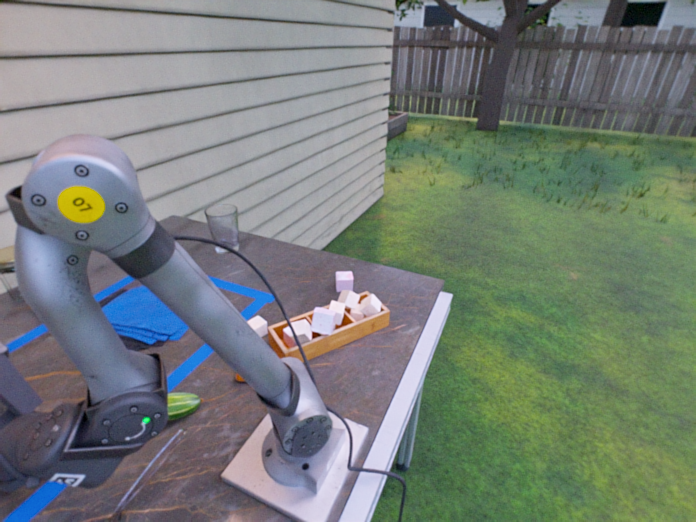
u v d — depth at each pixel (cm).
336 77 237.2
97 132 114.3
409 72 724.3
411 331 80.4
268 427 58.8
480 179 415.9
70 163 24.6
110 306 80.8
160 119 132.5
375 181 343.9
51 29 98.5
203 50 143.5
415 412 118.1
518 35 626.8
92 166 25.2
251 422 61.0
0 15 89.2
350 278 91.4
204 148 153.0
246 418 61.6
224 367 71.0
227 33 151.1
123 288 92.7
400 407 64.2
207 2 139.1
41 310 29.7
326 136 243.2
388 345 76.7
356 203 313.0
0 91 91.9
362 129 289.9
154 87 127.5
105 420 34.6
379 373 70.2
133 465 54.6
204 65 144.7
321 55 216.4
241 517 48.9
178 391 66.1
